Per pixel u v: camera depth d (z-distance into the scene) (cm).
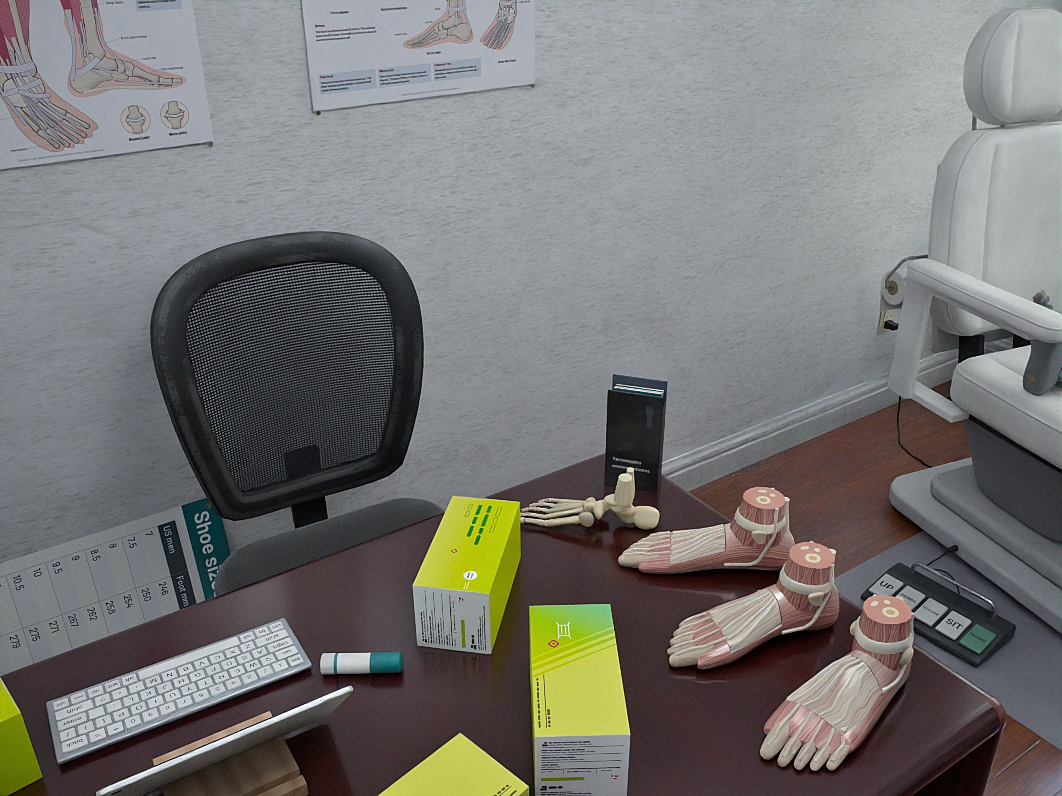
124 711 110.5
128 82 162.2
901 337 255.9
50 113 157.3
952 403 253.6
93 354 176.6
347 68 182.8
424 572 119.4
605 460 152.8
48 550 185.8
